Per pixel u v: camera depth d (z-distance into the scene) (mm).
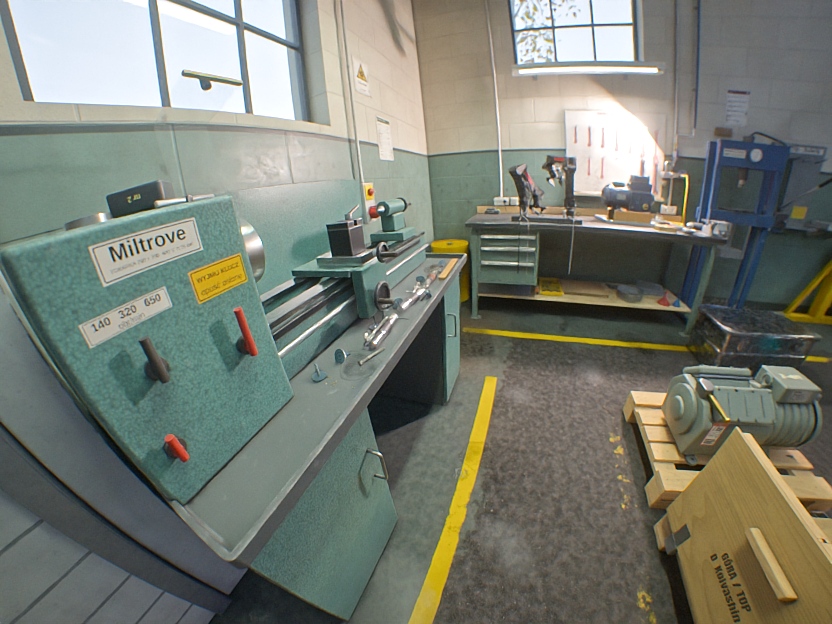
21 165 284
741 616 251
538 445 1169
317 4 946
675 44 1277
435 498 1006
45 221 345
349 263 794
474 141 2394
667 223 1722
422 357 1415
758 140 1273
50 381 309
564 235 2449
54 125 318
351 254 783
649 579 532
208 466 357
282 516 315
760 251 1383
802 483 483
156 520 473
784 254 1475
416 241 1307
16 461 233
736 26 1000
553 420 1290
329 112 1214
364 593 673
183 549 523
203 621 514
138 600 374
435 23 1949
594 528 751
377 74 1570
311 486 446
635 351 1667
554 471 1023
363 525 647
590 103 1822
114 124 432
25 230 312
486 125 2281
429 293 973
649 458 854
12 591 187
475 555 766
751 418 576
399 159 2035
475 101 2209
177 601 462
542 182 2322
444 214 2846
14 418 248
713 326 1284
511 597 611
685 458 757
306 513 430
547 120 2047
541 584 627
